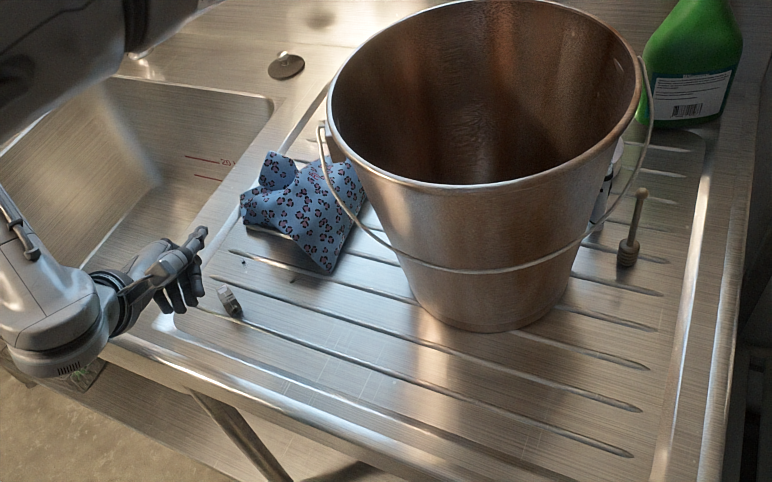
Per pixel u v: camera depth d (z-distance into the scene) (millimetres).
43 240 1184
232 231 832
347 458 1287
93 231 1284
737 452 1052
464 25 610
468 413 595
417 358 646
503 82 642
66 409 1776
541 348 623
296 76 1035
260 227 822
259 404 646
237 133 1127
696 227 673
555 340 622
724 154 726
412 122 666
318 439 644
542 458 553
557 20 566
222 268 792
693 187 712
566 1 821
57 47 175
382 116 634
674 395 558
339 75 561
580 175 451
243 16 1115
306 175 750
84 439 1698
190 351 709
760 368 1155
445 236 499
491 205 450
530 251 513
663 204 706
